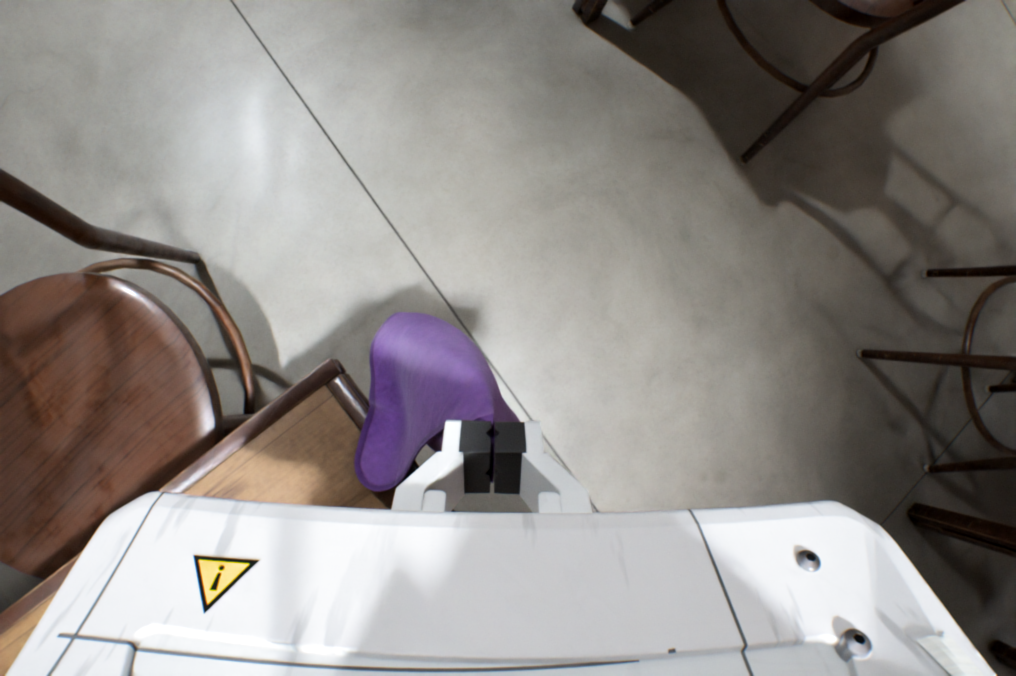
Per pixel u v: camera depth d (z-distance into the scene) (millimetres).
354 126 1070
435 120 1096
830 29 1283
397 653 89
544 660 90
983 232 1341
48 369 549
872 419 1239
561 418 1109
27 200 457
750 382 1182
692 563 106
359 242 1062
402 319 389
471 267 1094
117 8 997
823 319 1224
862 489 1226
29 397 544
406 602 99
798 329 1210
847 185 1259
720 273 1181
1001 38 1395
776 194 1218
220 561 104
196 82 1020
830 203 1246
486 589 102
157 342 570
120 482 558
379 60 1084
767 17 1249
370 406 324
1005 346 1336
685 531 114
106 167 984
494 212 1106
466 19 1118
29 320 545
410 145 1086
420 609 98
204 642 90
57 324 552
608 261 1140
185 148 1013
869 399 1239
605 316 1133
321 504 314
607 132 1155
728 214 1193
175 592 97
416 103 1092
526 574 105
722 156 1199
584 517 120
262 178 1036
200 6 1026
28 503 537
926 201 1307
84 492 550
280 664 88
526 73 1132
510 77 1126
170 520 113
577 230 1132
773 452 1185
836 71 829
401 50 1092
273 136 1043
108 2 994
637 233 1153
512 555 110
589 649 90
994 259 1344
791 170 1230
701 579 102
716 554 108
